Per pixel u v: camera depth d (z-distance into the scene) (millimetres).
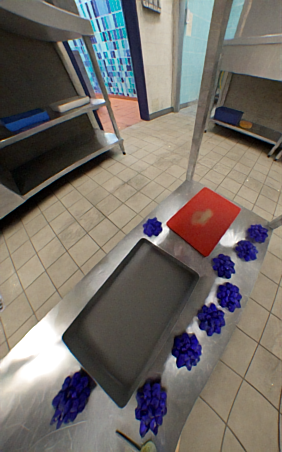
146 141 1498
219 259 467
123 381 303
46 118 694
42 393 282
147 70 1338
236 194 1026
